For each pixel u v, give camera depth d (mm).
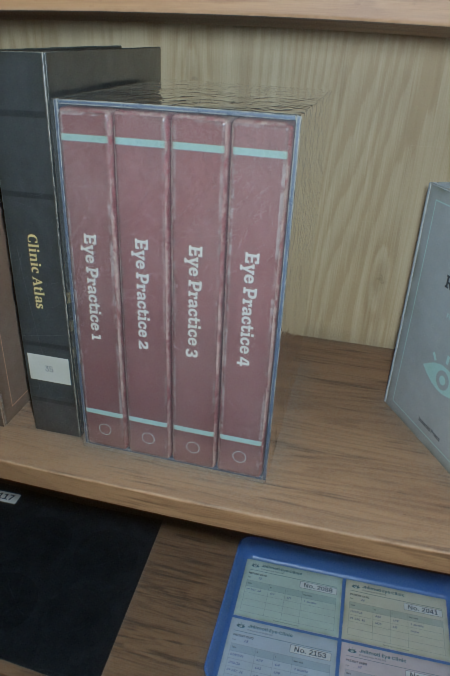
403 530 376
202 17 298
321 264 575
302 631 643
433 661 613
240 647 620
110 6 256
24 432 450
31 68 320
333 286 583
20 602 660
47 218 363
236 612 660
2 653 601
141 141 315
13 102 332
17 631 625
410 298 454
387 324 588
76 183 337
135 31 512
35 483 423
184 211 328
